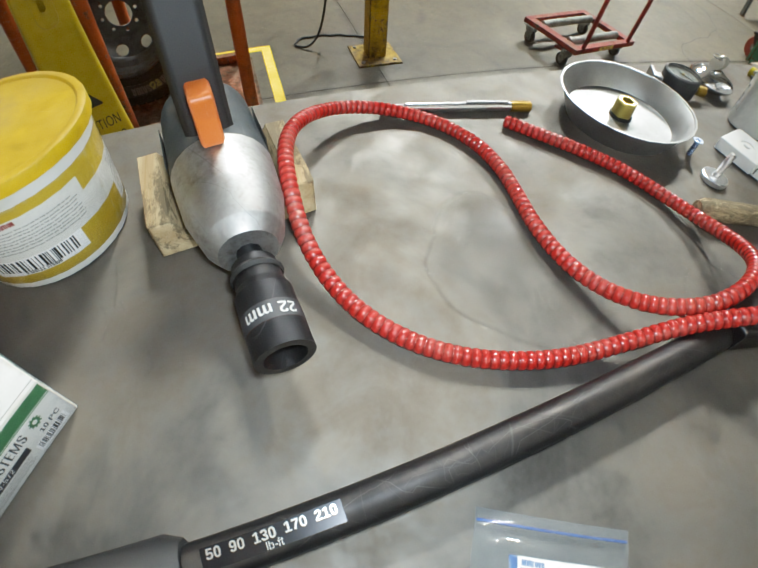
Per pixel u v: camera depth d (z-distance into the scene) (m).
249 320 0.223
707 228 0.332
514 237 0.336
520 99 0.451
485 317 0.293
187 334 0.275
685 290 0.314
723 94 0.484
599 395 0.232
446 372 0.269
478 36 2.425
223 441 0.238
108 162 0.298
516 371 0.271
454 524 0.219
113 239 0.313
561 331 0.289
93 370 0.256
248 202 0.253
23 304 0.280
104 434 0.235
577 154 0.394
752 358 0.282
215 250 0.254
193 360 0.265
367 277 0.307
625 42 2.255
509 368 0.264
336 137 0.396
